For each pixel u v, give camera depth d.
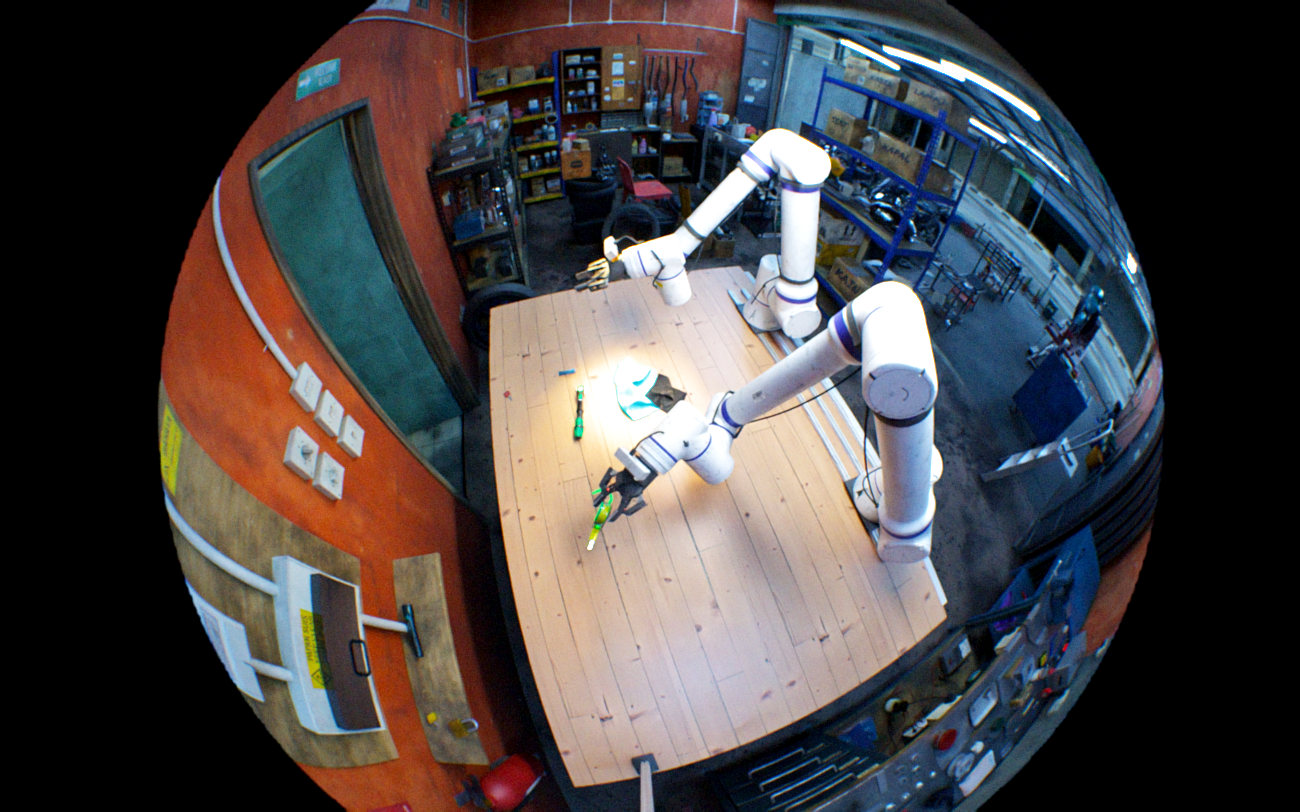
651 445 0.865
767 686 0.796
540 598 0.916
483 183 2.214
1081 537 0.962
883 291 0.528
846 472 1.164
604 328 1.519
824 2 1.726
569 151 2.622
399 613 0.731
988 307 3.709
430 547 1.095
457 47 1.632
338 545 0.586
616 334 1.501
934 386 0.416
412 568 0.812
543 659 0.817
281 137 0.249
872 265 2.596
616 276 1.051
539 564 0.972
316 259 0.991
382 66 0.613
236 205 0.193
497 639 1.378
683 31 2.791
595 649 0.848
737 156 3.670
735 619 0.912
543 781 0.971
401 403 1.904
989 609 1.545
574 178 2.858
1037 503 1.987
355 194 0.912
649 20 2.568
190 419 0.162
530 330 1.500
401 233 1.205
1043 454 1.596
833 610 0.919
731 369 1.423
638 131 4.039
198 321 0.169
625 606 0.923
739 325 1.573
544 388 1.327
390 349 1.594
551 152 3.942
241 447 0.321
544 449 1.186
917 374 0.416
